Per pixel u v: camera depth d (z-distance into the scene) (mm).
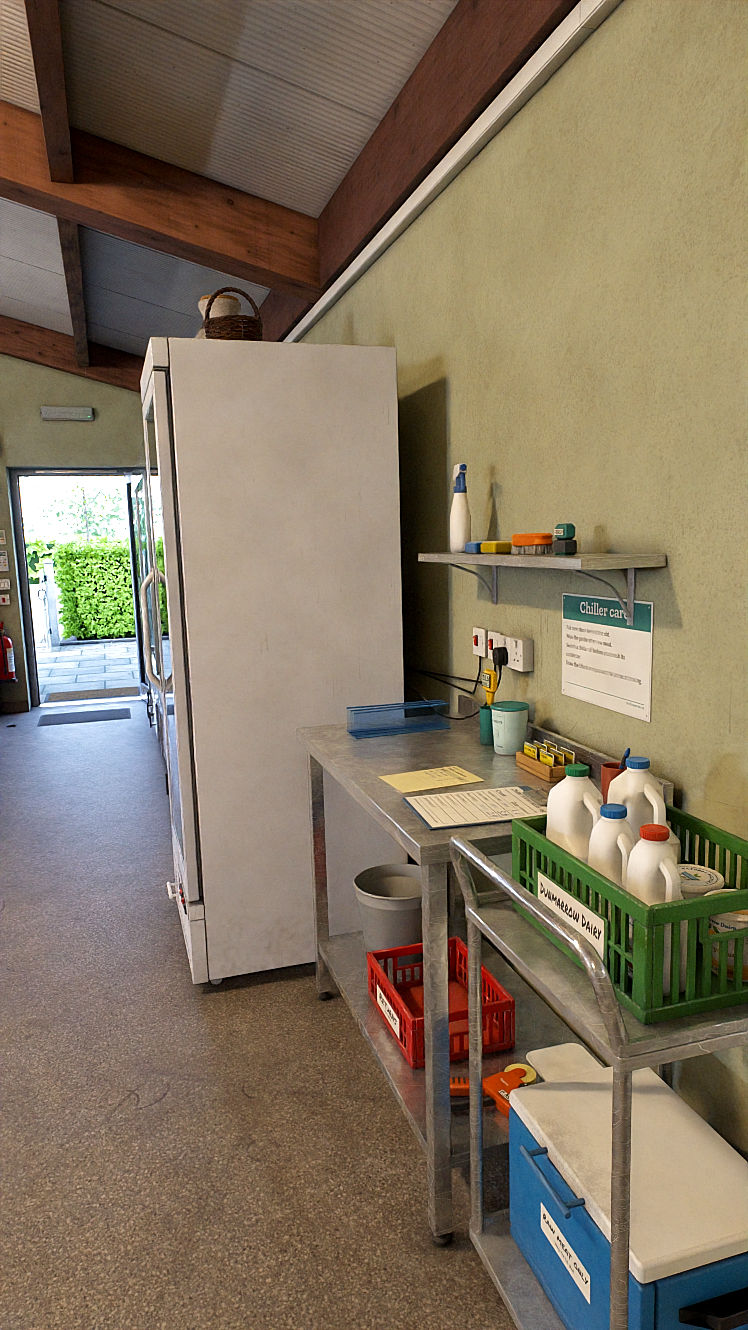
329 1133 2135
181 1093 2305
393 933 2509
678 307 1677
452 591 2877
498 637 2534
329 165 3388
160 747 6182
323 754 2315
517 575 2413
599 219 1910
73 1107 2263
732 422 1558
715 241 1568
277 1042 2523
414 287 3004
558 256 2084
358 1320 1631
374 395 2666
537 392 2229
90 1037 2579
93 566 13011
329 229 3716
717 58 1534
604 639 2007
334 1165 2027
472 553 2345
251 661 2673
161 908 3466
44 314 6711
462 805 1824
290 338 4727
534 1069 2039
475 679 2748
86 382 7410
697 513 1667
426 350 2940
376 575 2753
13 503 7580
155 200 3684
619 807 1344
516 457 2367
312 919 2862
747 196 1487
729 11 1499
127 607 13238
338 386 2628
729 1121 1715
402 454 3248
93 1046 2532
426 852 1612
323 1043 2512
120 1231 1855
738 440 1547
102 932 3269
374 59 2675
